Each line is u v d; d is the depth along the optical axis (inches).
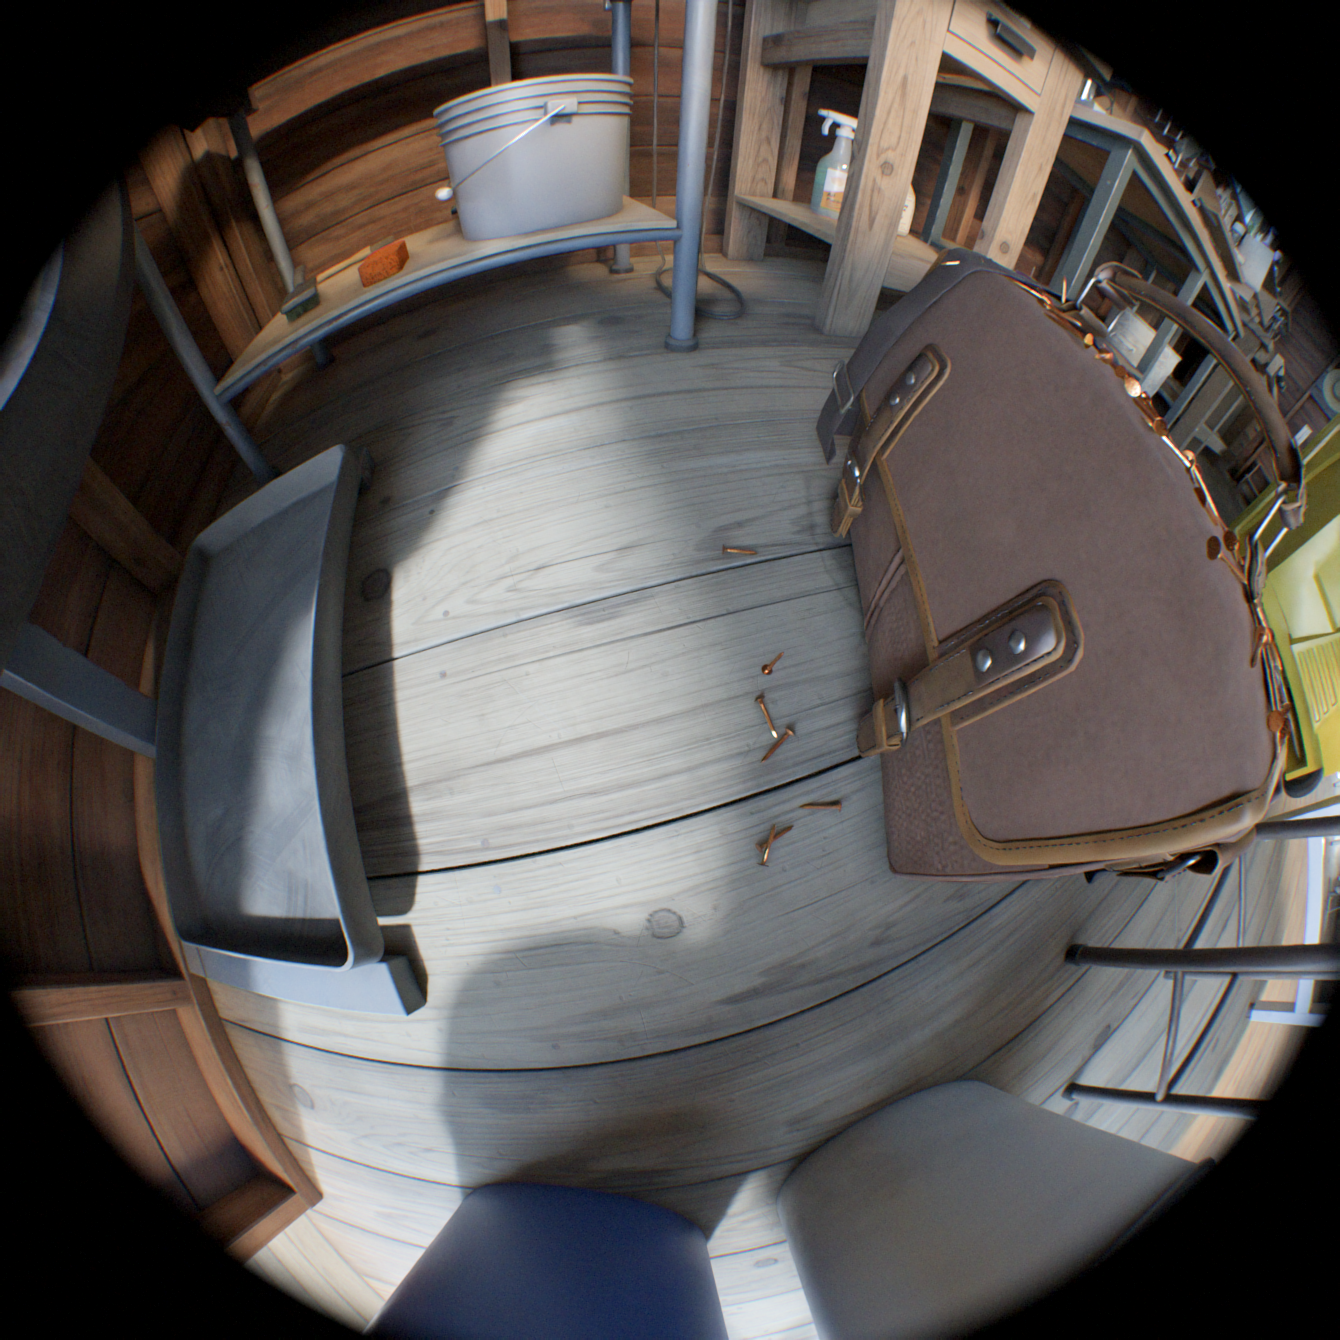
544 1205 5.63
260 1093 5.81
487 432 19.01
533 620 15.42
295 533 14.85
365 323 25.28
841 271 18.64
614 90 5.95
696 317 23.71
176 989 5.62
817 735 14.25
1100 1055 7.31
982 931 11.54
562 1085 9.56
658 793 13.50
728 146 19.27
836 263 18.45
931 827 9.45
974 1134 4.81
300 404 21.94
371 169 11.45
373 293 11.82
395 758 13.48
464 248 12.78
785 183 22.09
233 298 12.76
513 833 12.87
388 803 12.90
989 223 12.88
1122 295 3.17
